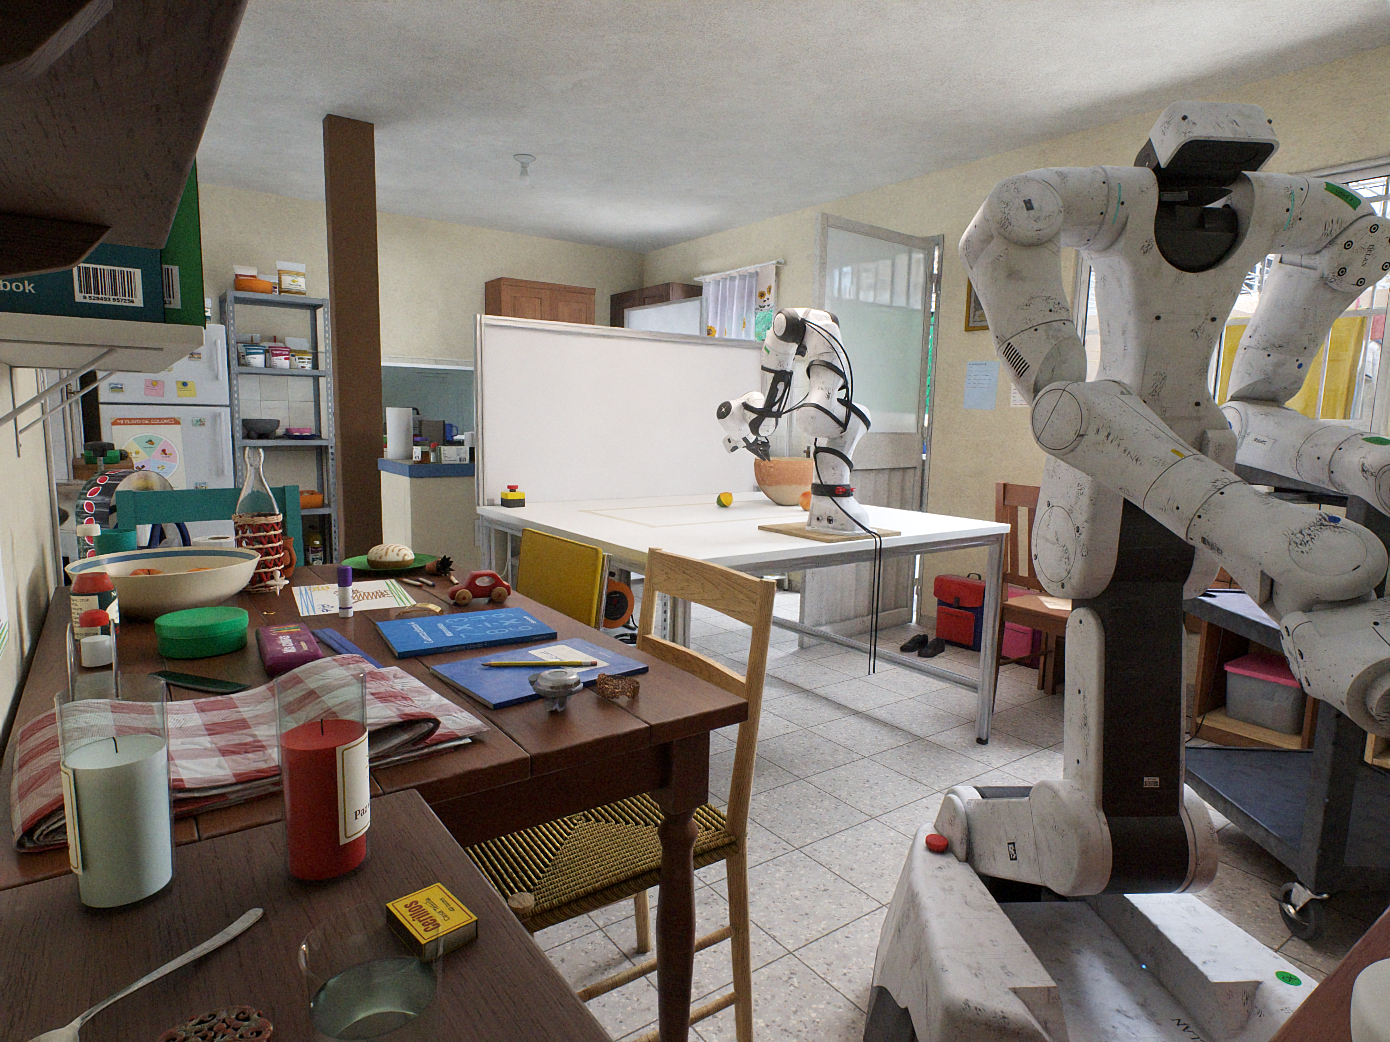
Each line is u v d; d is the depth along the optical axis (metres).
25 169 0.366
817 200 4.837
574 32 2.767
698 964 1.681
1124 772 1.092
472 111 3.519
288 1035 0.442
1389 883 1.737
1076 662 1.147
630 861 1.242
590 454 3.225
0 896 0.560
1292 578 0.703
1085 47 2.795
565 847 1.292
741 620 1.372
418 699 1.057
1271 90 3.007
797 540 2.298
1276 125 3.001
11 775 0.849
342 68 3.103
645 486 3.401
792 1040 1.482
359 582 1.823
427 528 3.340
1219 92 3.146
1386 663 0.616
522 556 2.129
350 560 1.992
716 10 2.596
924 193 4.295
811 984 1.629
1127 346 1.055
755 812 2.332
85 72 0.257
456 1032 0.447
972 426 4.144
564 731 0.998
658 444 3.414
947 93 3.214
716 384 3.559
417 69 3.097
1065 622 2.896
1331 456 0.996
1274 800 2.057
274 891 0.573
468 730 0.964
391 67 3.084
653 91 3.258
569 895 1.153
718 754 2.726
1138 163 1.031
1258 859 2.138
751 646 1.322
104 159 0.348
